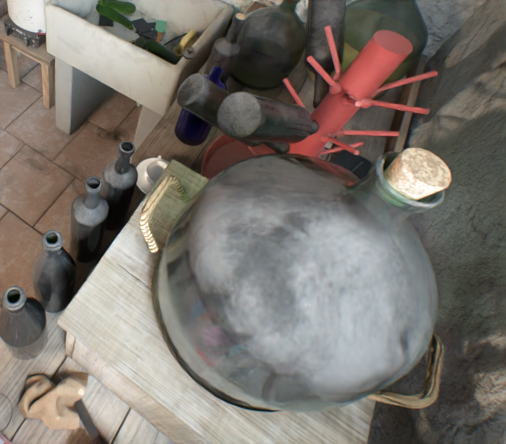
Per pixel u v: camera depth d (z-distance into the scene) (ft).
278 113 2.051
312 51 2.763
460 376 1.776
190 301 1.363
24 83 7.803
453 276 2.204
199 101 2.487
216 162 3.590
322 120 2.604
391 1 3.615
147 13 6.146
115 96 7.783
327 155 3.760
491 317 1.800
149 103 5.119
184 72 4.682
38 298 2.591
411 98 4.014
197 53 4.770
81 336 1.791
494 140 2.512
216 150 3.668
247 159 1.510
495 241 2.054
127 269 1.985
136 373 1.722
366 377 1.108
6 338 2.155
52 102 7.410
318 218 1.130
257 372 1.221
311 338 1.103
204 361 1.405
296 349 1.115
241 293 1.185
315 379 1.125
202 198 1.442
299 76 4.374
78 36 5.078
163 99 4.922
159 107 5.059
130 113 7.559
